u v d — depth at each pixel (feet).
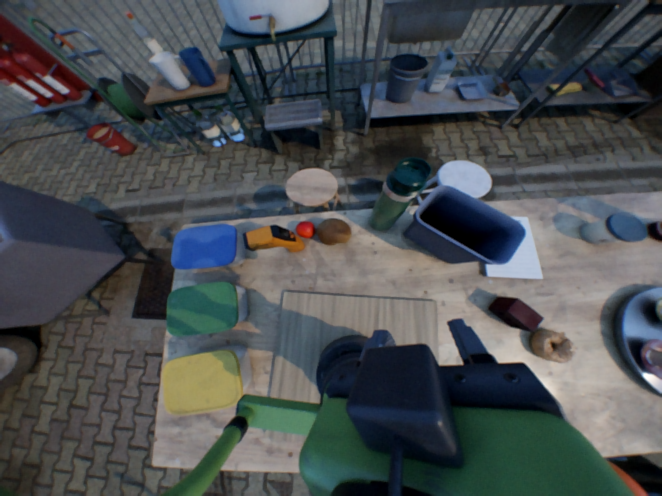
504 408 0.175
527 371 0.194
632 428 1.039
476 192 2.765
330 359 1.152
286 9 2.679
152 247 4.538
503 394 0.182
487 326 1.298
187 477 0.490
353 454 0.179
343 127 5.287
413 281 1.437
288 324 1.374
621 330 1.163
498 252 1.072
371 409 0.169
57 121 6.647
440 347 1.282
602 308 1.266
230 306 1.257
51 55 3.459
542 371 1.182
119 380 3.632
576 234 1.447
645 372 1.113
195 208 4.803
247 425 0.740
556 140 4.671
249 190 4.834
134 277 4.324
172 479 3.043
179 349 1.401
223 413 1.247
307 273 1.516
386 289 1.434
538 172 4.422
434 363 0.208
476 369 0.225
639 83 4.424
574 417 1.086
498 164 4.576
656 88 4.176
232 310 1.248
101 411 3.467
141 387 3.561
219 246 1.399
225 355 1.163
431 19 2.817
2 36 3.059
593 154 4.479
